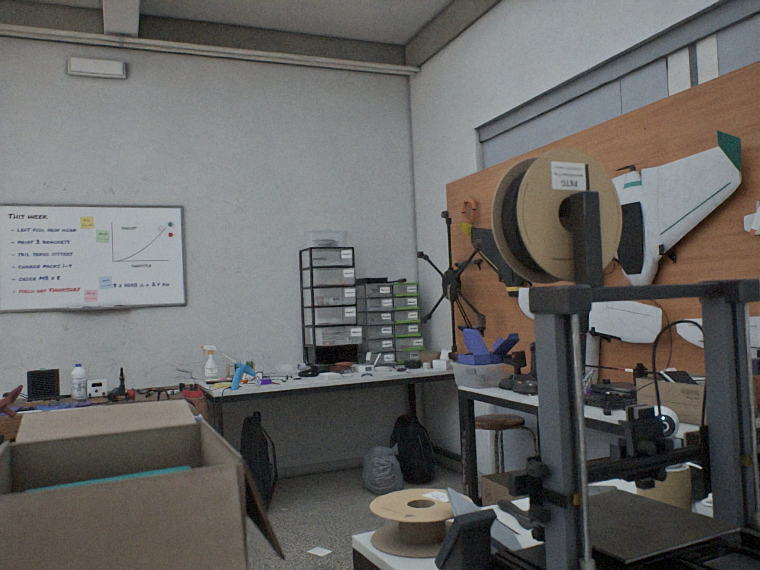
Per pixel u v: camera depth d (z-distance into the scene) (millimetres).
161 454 773
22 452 715
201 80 4485
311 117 4770
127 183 4279
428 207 4831
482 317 3766
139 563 519
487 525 1029
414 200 5054
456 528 1005
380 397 4880
